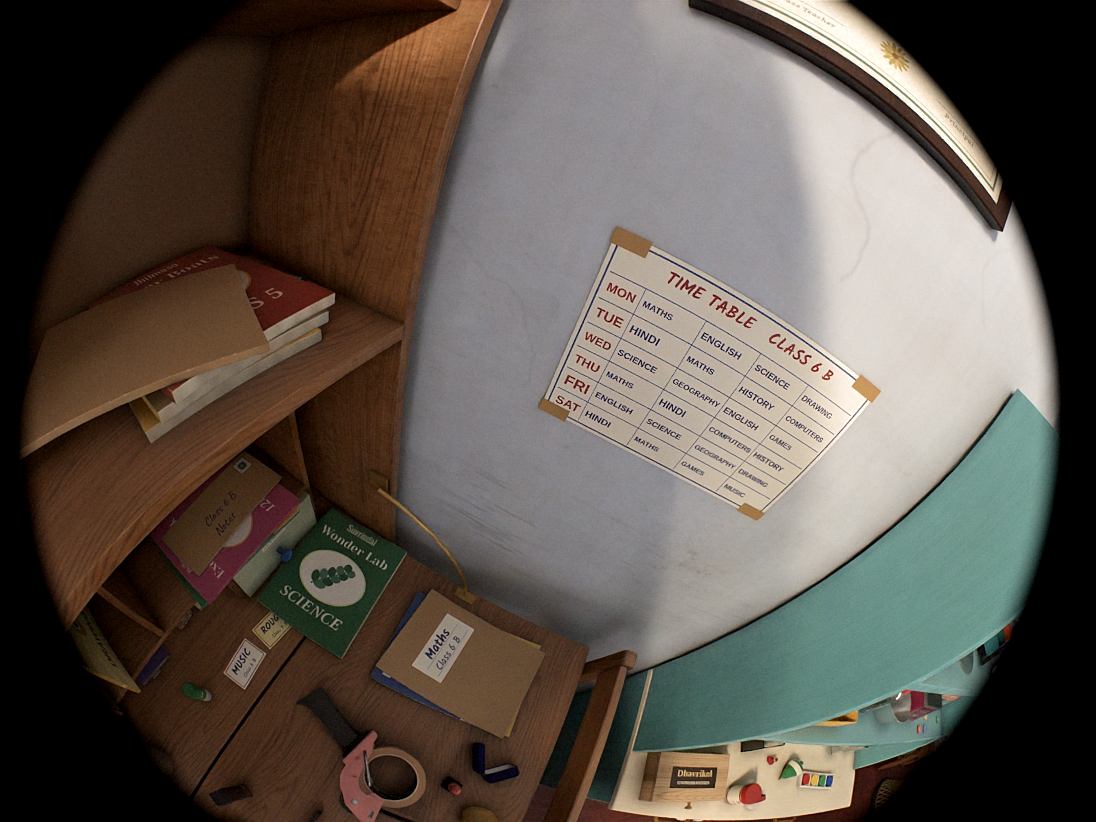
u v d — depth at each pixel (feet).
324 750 1.119
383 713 1.396
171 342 0.589
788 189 0.707
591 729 1.431
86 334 0.464
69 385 0.364
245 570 1.436
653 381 1.160
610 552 1.710
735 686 1.399
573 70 0.714
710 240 0.871
